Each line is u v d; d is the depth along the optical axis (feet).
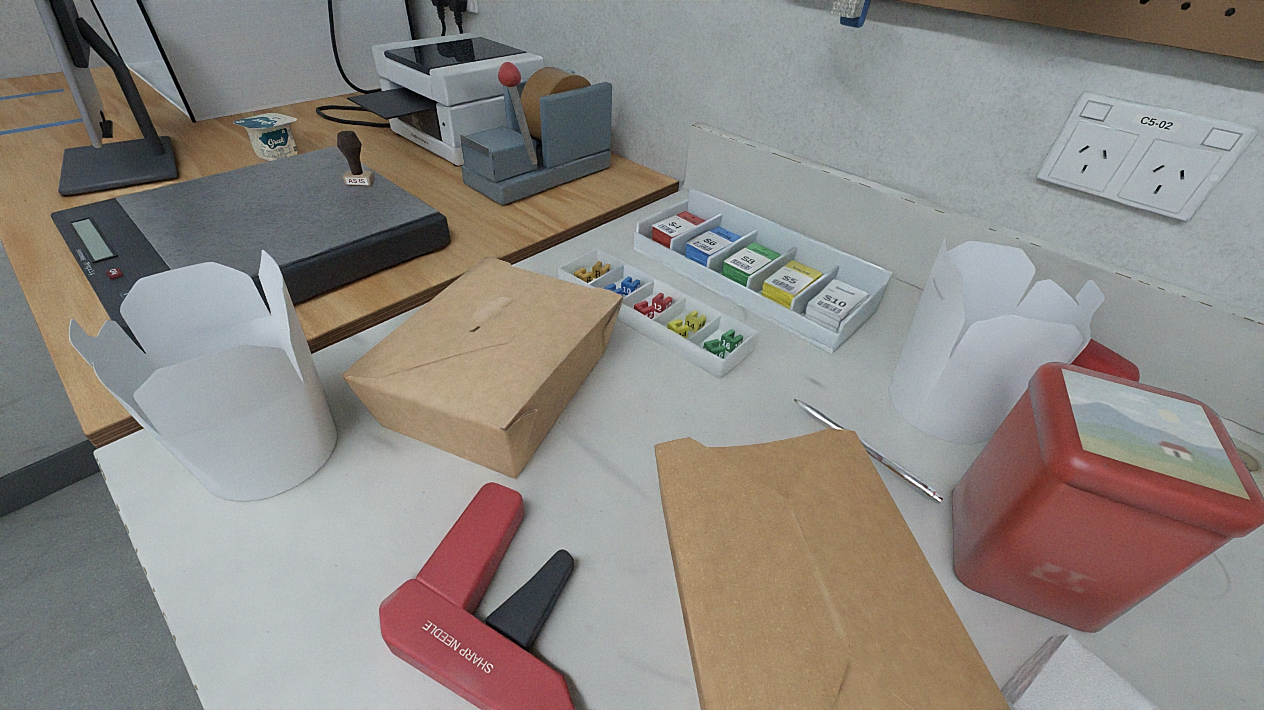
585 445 1.390
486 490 1.190
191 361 0.943
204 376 0.971
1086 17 1.405
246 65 2.931
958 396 1.357
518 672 0.923
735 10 2.093
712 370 1.601
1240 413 1.557
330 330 1.679
